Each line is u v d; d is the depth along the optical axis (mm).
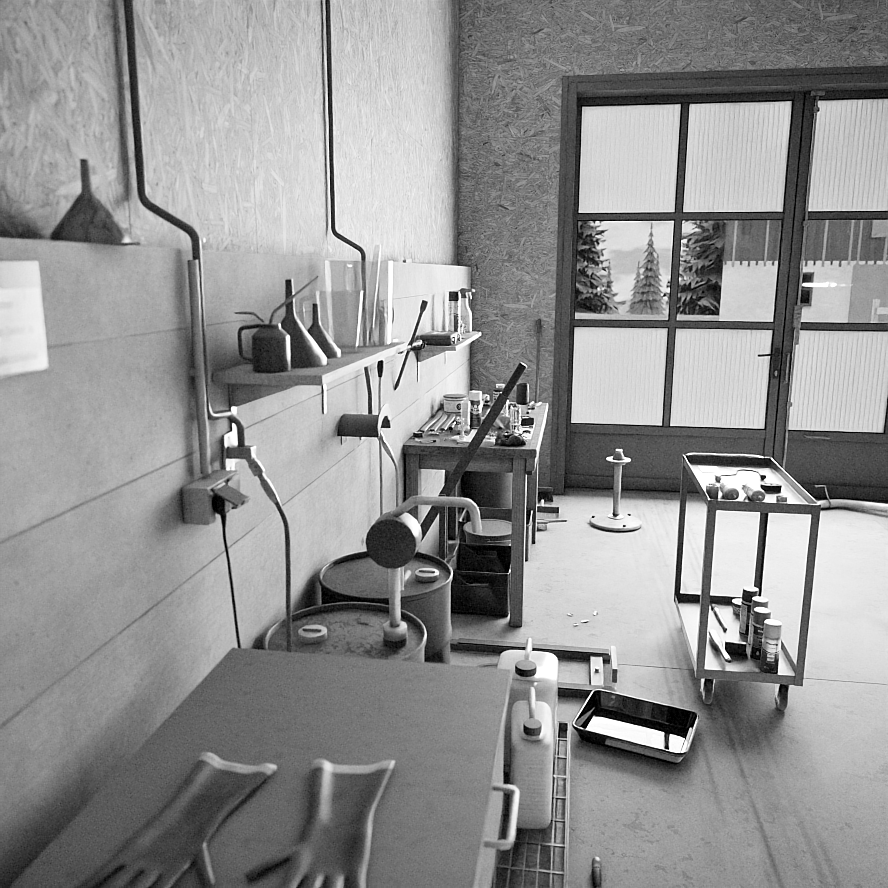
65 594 1222
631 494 5963
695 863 2233
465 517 4819
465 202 5617
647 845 2302
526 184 5531
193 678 1652
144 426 1430
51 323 1164
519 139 5479
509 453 3539
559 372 5753
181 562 1585
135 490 1408
